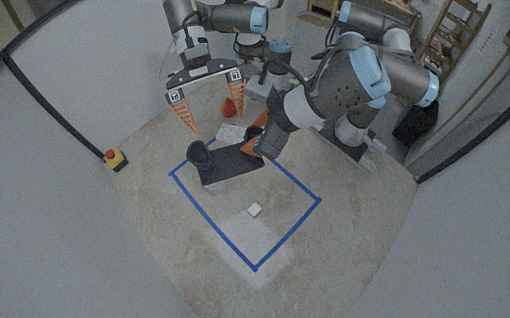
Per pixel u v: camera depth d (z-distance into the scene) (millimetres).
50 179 250
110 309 182
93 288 186
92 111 506
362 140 596
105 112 553
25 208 146
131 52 494
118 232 402
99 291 193
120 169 621
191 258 480
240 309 409
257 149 285
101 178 522
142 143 685
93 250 258
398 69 204
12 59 183
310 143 680
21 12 379
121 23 400
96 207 379
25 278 83
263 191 589
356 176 610
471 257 168
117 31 408
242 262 479
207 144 678
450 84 1283
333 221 535
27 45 205
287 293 432
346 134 596
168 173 618
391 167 625
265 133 286
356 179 604
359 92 178
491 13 549
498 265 101
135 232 497
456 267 189
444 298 165
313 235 516
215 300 420
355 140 601
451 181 376
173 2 244
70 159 380
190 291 430
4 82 162
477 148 311
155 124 734
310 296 424
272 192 587
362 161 595
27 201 157
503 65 417
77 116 465
